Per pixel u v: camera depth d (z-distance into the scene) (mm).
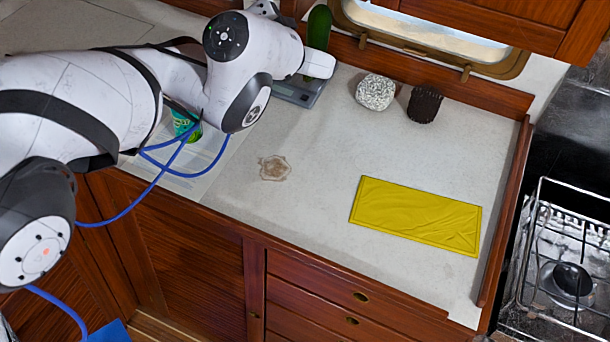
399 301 982
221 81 699
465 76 1273
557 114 1260
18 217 394
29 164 417
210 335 1720
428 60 1327
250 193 1137
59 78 450
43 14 1513
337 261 1040
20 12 1514
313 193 1146
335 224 1097
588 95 1190
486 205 1150
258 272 1197
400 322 1067
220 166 1181
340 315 1169
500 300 1125
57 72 452
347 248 1061
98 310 1564
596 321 1116
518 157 1210
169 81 749
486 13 872
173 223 1215
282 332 1407
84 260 1384
